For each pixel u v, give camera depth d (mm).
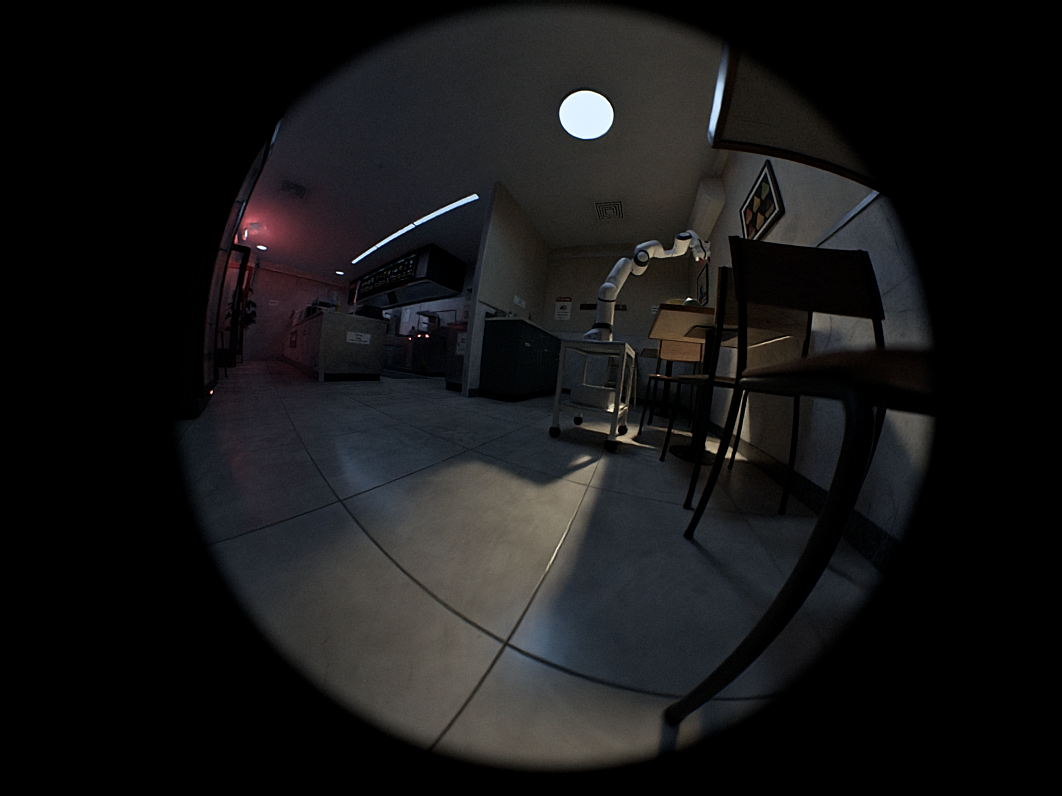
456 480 646
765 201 744
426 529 406
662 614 248
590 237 3156
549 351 2961
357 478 512
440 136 1320
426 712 80
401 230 2880
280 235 2080
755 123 99
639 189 1956
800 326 459
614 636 218
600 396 1166
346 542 291
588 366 3501
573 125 1244
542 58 659
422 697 97
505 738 71
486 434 1153
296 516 285
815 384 121
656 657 174
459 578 303
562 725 92
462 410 1635
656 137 1235
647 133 1217
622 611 264
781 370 182
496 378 2289
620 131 1260
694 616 232
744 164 850
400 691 94
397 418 1171
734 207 1162
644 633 218
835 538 64
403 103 865
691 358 1589
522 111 1138
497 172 1898
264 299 2915
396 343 4451
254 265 2311
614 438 1063
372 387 2060
